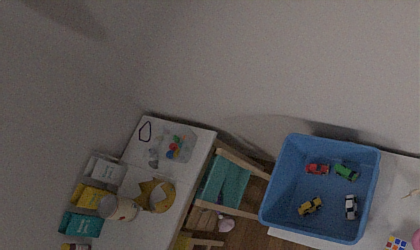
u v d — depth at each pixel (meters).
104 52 0.727
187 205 1.159
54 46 0.753
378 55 0.499
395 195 0.891
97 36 0.637
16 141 0.780
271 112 0.902
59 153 0.930
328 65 0.565
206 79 0.765
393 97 0.630
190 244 1.295
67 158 0.964
